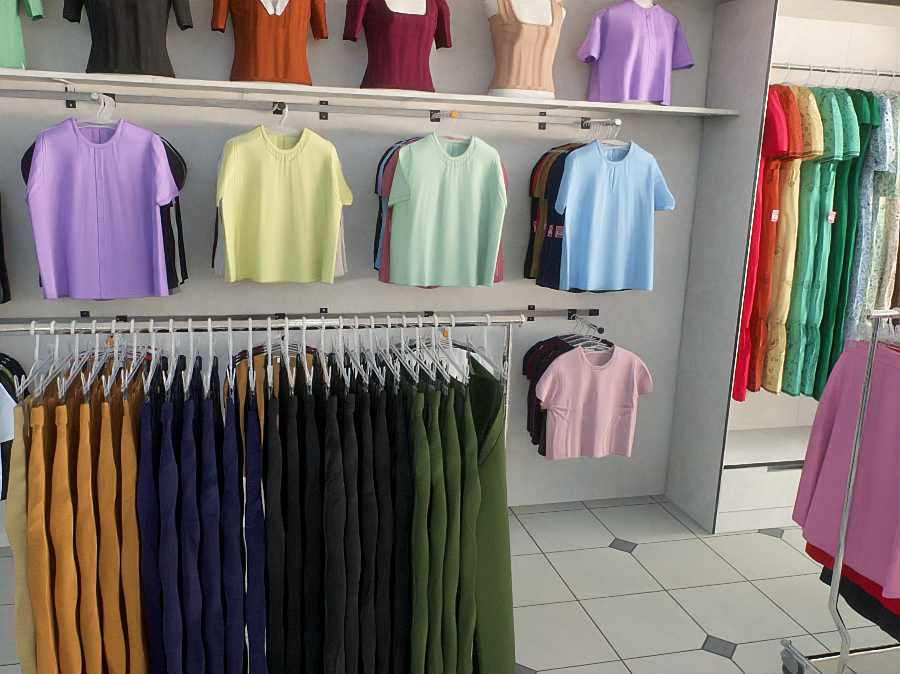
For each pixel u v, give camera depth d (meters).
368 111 3.464
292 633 1.812
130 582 1.664
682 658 2.917
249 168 3.082
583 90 3.722
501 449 1.870
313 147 3.111
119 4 2.932
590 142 3.420
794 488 3.955
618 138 3.817
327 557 1.740
